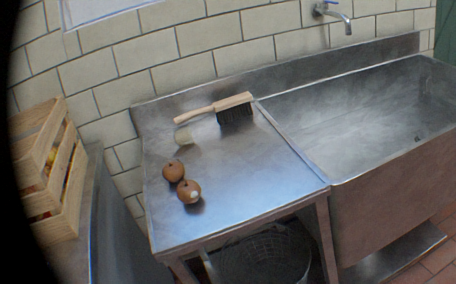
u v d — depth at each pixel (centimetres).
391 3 144.7
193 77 103.4
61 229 42.6
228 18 103.7
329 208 82.4
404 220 103.9
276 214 68.9
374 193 87.5
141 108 90.6
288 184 77.2
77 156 64.0
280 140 94.7
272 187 76.0
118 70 84.4
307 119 134.2
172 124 100.0
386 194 91.1
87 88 78.2
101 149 81.9
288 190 75.2
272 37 117.1
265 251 132.0
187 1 92.2
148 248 101.1
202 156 86.5
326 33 130.5
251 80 113.8
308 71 127.3
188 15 94.3
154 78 94.1
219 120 101.4
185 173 79.0
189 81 102.9
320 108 136.2
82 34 71.3
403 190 95.8
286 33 119.8
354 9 134.1
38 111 56.8
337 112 142.6
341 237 87.2
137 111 89.9
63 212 43.4
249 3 106.3
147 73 91.8
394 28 151.4
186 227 61.6
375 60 146.1
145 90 93.2
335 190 78.2
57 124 54.3
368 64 144.6
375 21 143.9
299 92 127.0
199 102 104.0
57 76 68.6
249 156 87.3
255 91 116.4
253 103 116.6
